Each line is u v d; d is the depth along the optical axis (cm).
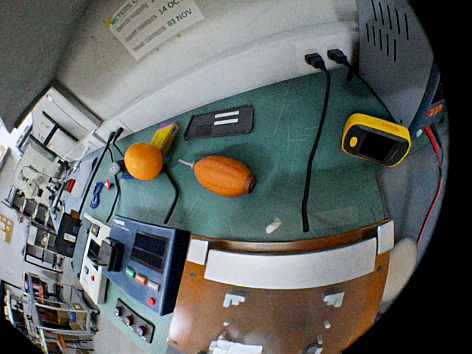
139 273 14.4
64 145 91.8
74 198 53.6
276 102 23.7
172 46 28.7
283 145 18.7
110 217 28.7
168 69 34.0
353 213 8.1
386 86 7.0
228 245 10.4
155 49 29.7
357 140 9.4
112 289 16.6
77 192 52.6
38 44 13.9
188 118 36.0
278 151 18.7
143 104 37.9
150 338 7.3
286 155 17.6
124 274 15.1
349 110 13.9
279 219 13.6
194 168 21.1
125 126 46.8
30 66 16.4
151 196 27.2
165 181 27.6
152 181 29.6
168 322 9.7
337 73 18.0
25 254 90.0
